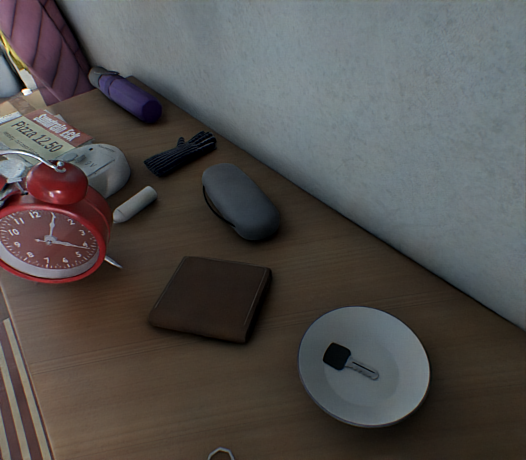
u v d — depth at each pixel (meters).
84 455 0.377
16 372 1.521
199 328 0.433
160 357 0.433
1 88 3.370
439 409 0.359
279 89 0.531
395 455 0.339
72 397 0.418
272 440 0.359
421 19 0.333
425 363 0.363
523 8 0.276
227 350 0.427
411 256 0.478
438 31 0.326
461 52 0.319
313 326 0.404
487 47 0.303
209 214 0.589
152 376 0.419
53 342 0.470
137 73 0.974
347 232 0.522
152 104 0.793
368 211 0.502
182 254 0.538
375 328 0.403
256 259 0.512
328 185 0.544
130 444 0.377
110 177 0.645
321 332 0.404
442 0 0.313
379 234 0.506
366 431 0.354
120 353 0.445
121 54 1.001
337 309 0.412
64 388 0.427
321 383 0.373
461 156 0.361
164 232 0.576
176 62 0.759
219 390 0.398
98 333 0.468
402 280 0.457
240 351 0.423
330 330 0.407
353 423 0.335
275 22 0.476
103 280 0.526
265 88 0.557
